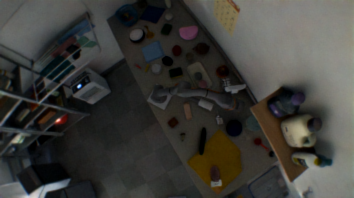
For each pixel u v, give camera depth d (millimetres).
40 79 1602
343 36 335
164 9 1524
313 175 870
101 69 2329
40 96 1537
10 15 812
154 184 2152
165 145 2223
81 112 2157
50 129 2304
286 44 640
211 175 1237
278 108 731
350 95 405
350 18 275
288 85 787
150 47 1475
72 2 1164
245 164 1246
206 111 1344
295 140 691
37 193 1583
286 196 1372
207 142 1304
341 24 319
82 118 2402
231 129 1234
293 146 750
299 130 638
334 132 561
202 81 1322
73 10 1245
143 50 1477
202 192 1244
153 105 1392
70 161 2315
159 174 2168
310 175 911
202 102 1306
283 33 618
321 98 578
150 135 2262
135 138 2275
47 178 1804
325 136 638
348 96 417
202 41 1441
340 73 418
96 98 2236
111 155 2269
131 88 2393
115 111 2364
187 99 1373
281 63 752
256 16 722
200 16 1372
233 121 1252
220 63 1394
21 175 1530
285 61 713
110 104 2388
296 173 759
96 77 2084
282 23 587
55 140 2398
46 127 1909
